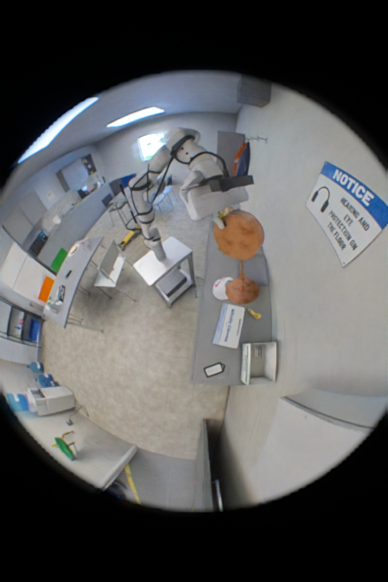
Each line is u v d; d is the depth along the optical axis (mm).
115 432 747
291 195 425
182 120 1109
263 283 755
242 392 807
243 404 703
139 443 720
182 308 1583
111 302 1615
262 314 676
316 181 219
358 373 83
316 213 287
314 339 306
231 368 562
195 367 569
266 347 575
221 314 617
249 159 923
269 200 695
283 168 406
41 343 1156
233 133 837
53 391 563
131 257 1948
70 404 708
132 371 1238
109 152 1636
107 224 2497
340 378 136
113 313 1547
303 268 419
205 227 2210
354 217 120
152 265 1020
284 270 579
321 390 175
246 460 239
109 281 1251
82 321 1473
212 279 771
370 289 106
